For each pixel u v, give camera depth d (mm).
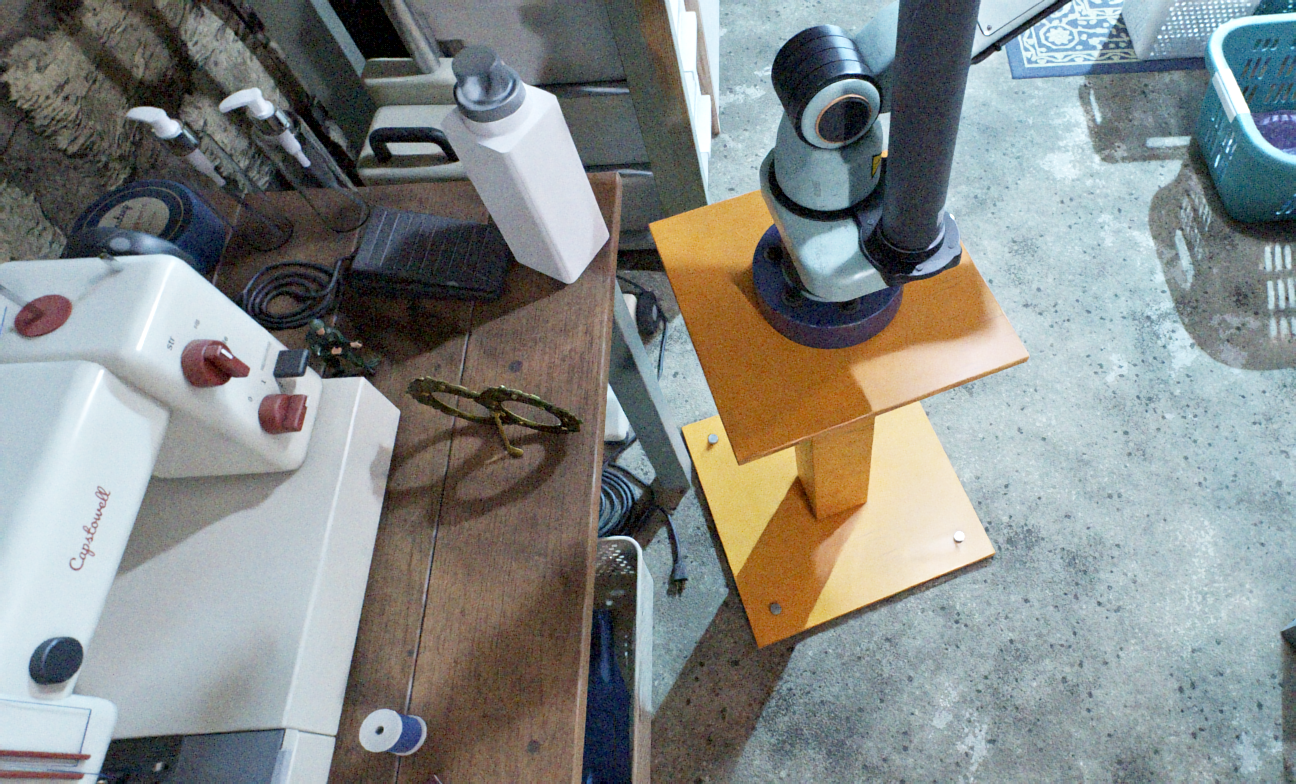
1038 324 1691
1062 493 1522
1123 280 1737
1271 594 1430
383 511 735
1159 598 1430
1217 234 1788
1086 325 1688
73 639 469
